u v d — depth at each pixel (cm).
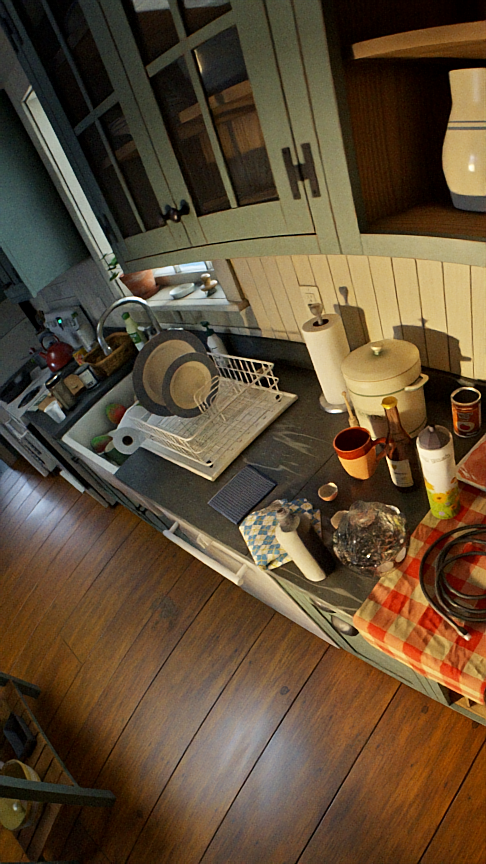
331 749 147.7
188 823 131.1
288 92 22.4
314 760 145.6
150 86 19.9
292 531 63.9
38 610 174.1
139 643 166.0
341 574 77.5
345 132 27.2
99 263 93.9
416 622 72.9
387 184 38.9
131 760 140.6
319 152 29.5
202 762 142.8
